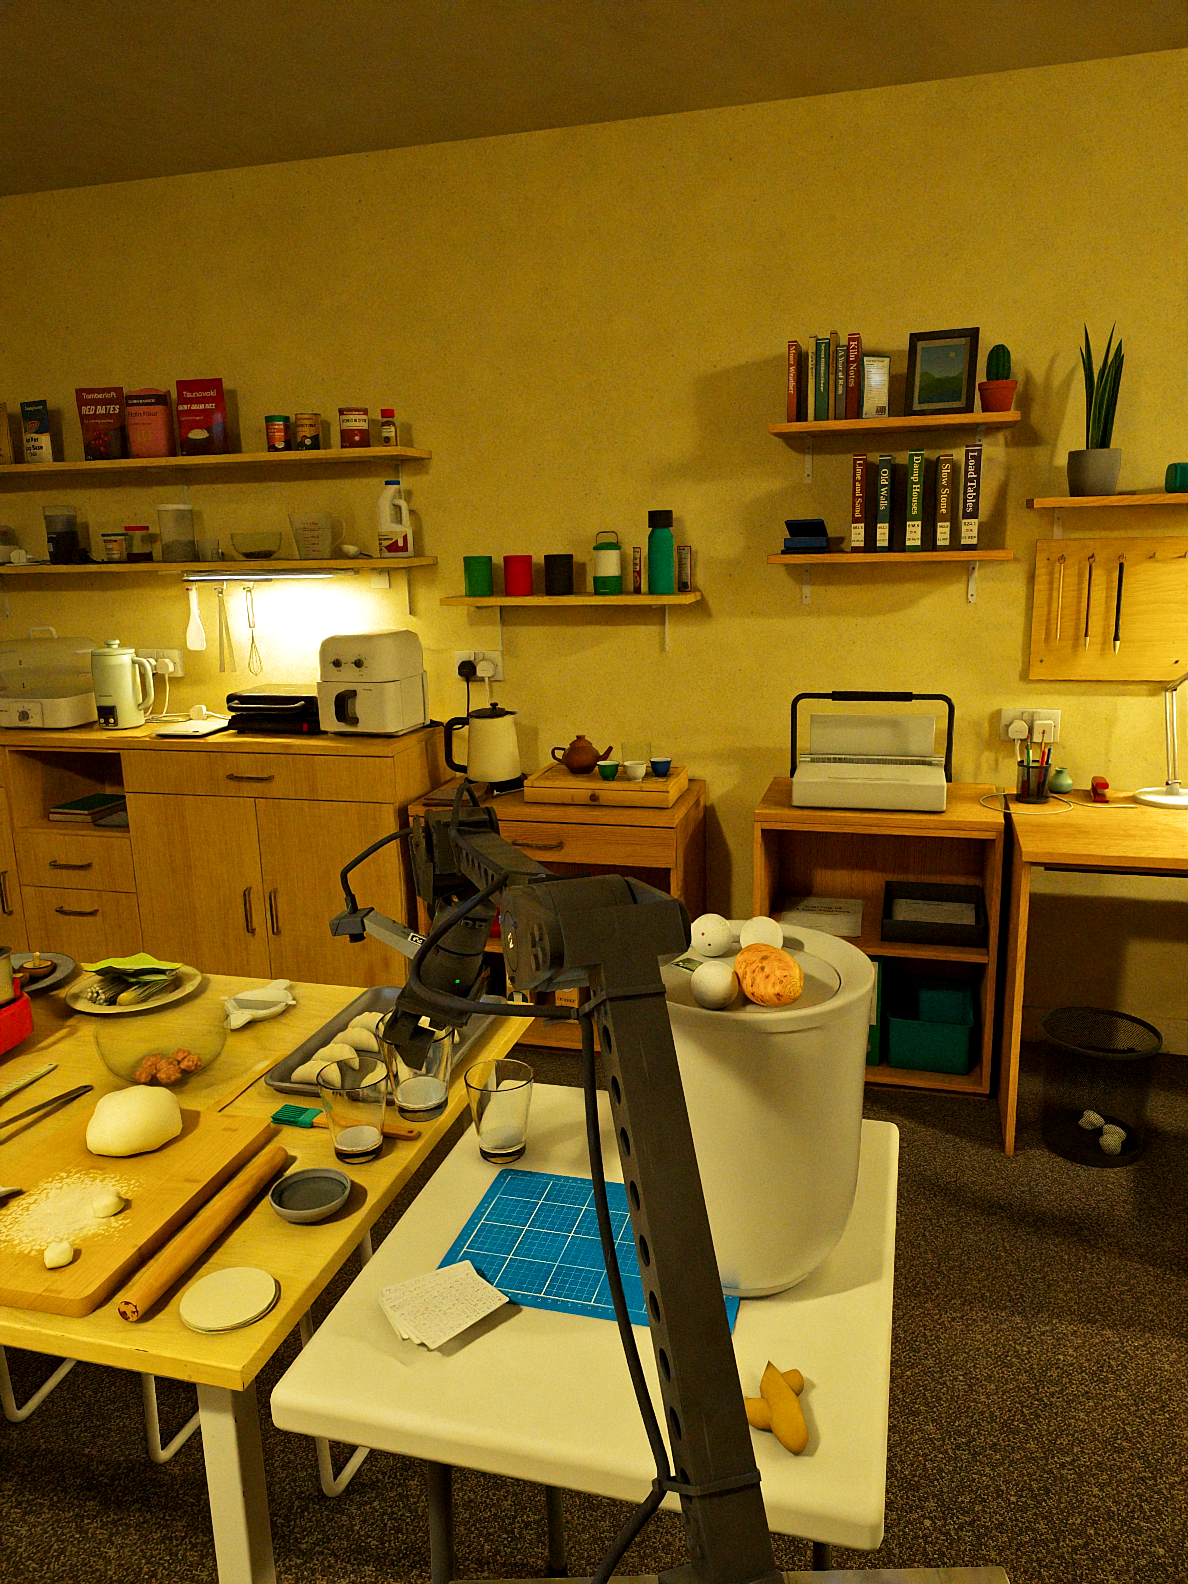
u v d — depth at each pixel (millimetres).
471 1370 1014
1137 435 2836
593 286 3107
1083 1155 2603
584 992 3308
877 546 2867
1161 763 2990
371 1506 1750
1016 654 3026
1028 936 3183
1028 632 3006
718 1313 574
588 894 705
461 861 1020
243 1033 1665
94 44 2459
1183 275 2736
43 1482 1812
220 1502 1109
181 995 1762
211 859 3330
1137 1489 1745
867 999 1034
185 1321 1050
